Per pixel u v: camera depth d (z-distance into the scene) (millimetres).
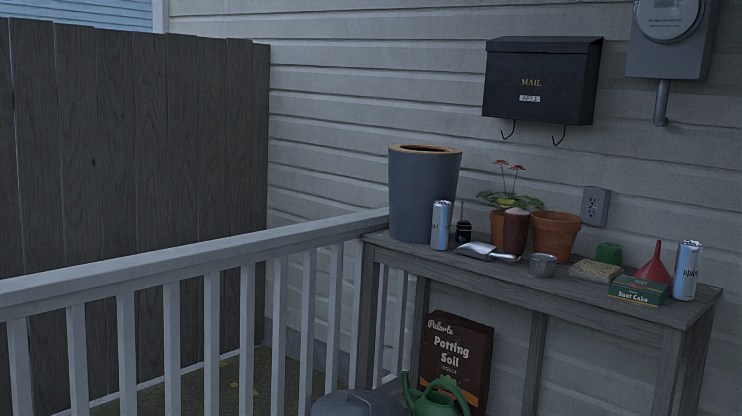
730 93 1711
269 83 2942
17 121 2142
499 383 2311
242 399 1931
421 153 1981
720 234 1767
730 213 1752
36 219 2248
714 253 1789
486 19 2164
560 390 2155
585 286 1719
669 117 1817
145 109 2491
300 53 2782
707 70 1716
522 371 2251
